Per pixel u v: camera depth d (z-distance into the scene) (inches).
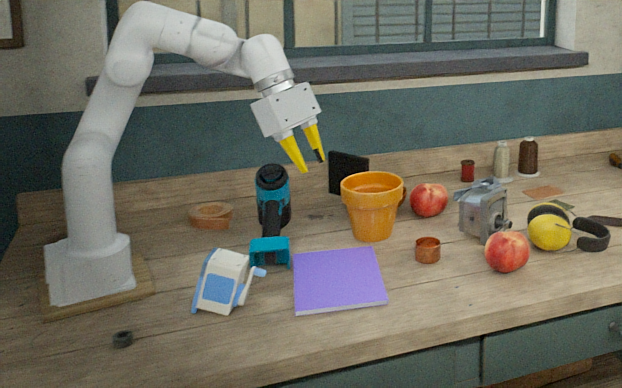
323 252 56.94
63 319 47.06
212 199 67.77
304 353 44.05
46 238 59.03
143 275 52.38
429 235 61.67
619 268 56.51
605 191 73.51
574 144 84.64
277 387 44.95
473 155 79.04
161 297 50.18
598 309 55.18
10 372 41.40
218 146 67.99
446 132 78.11
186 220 63.41
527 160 76.87
